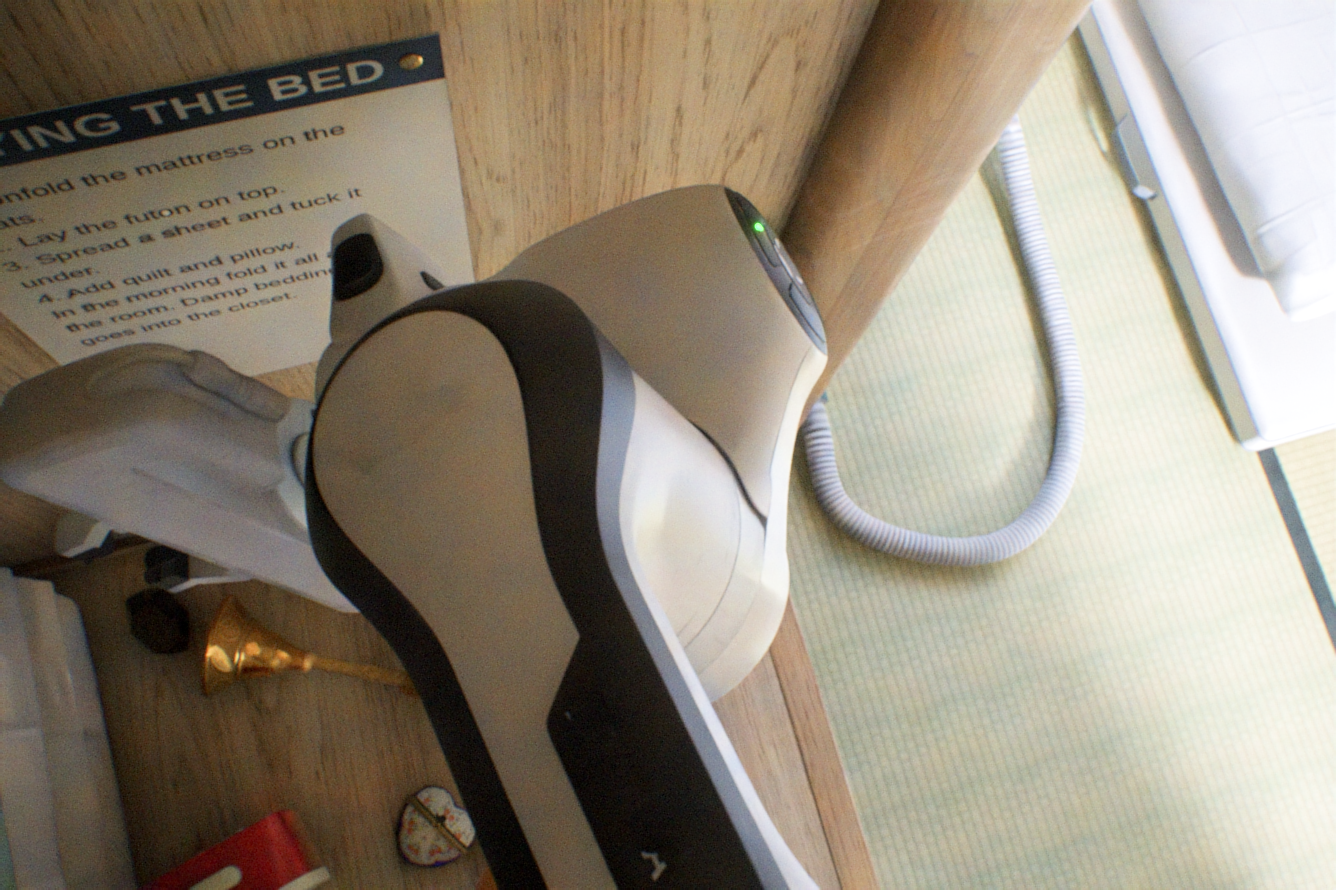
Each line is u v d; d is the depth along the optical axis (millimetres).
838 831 991
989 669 1836
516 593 311
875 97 584
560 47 502
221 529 515
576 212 651
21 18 399
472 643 313
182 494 486
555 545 312
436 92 505
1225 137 1900
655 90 556
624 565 317
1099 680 1850
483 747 306
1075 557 1891
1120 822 1804
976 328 1961
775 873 283
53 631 854
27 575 959
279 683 972
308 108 490
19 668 778
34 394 457
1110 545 1901
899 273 823
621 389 345
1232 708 1862
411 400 329
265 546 535
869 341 1936
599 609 305
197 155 499
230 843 861
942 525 1879
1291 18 1913
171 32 426
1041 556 1885
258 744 960
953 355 1946
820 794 996
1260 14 1906
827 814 993
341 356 478
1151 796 1818
